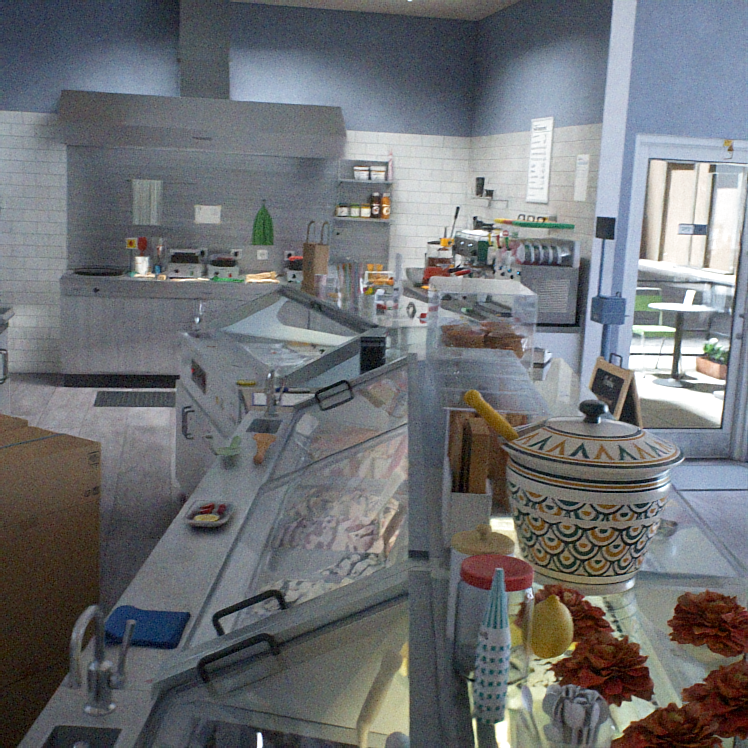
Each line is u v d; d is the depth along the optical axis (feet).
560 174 24.066
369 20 30.045
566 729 3.402
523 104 26.629
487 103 29.635
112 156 29.410
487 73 29.667
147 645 6.268
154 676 5.898
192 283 28.238
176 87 29.408
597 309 20.889
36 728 5.294
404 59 30.434
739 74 22.093
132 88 29.196
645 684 4.151
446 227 28.815
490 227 26.910
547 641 4.360
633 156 21.997
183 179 29.885
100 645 5.427
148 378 28.822
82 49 28.766
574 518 4.977
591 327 22.539
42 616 9.332
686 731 3.620
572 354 22.764
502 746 5.227
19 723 9.299
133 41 28.972
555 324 22.978
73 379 28.451
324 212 30.806
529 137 26.159
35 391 27.708
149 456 21.945
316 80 30.083
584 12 22.781
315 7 29.581
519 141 26.900
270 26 29.571
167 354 28.551
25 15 28.340
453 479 5.956
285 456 10.623
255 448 10.930
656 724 3.674
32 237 29.442
